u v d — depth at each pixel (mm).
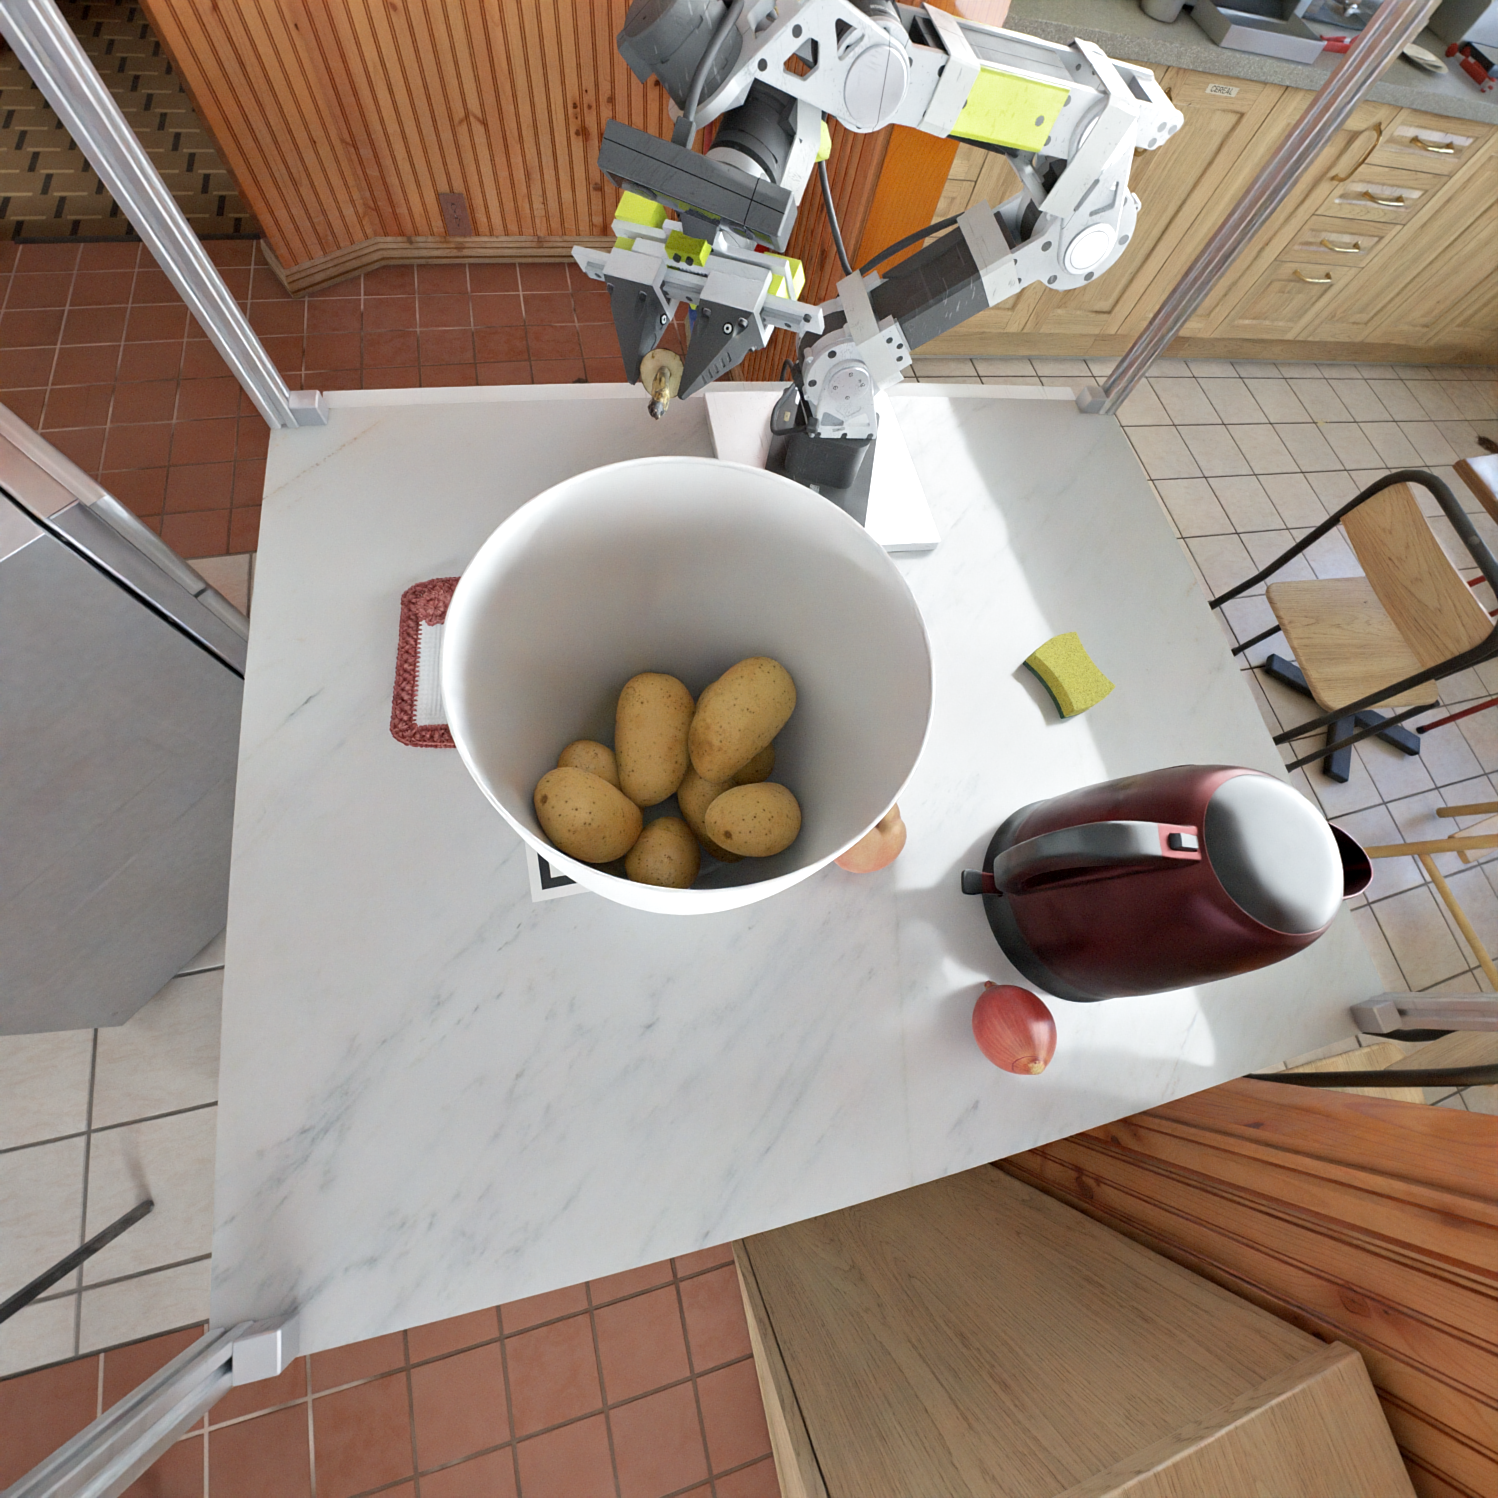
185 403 1630
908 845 628
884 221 1041
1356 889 436
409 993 512
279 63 1438
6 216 1761
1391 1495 473
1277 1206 578
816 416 646
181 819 955
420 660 610
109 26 2144
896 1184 519
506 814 274
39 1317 972
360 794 561
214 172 1956
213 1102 1120
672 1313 1120
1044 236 504
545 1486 1004
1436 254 2113
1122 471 878
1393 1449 485
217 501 1544
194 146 1986
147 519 1497
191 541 1495
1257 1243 622
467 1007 515
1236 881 400
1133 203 487
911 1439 558
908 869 619
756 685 477
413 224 1854
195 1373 363
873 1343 710
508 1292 452
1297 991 640
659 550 434
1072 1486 471
